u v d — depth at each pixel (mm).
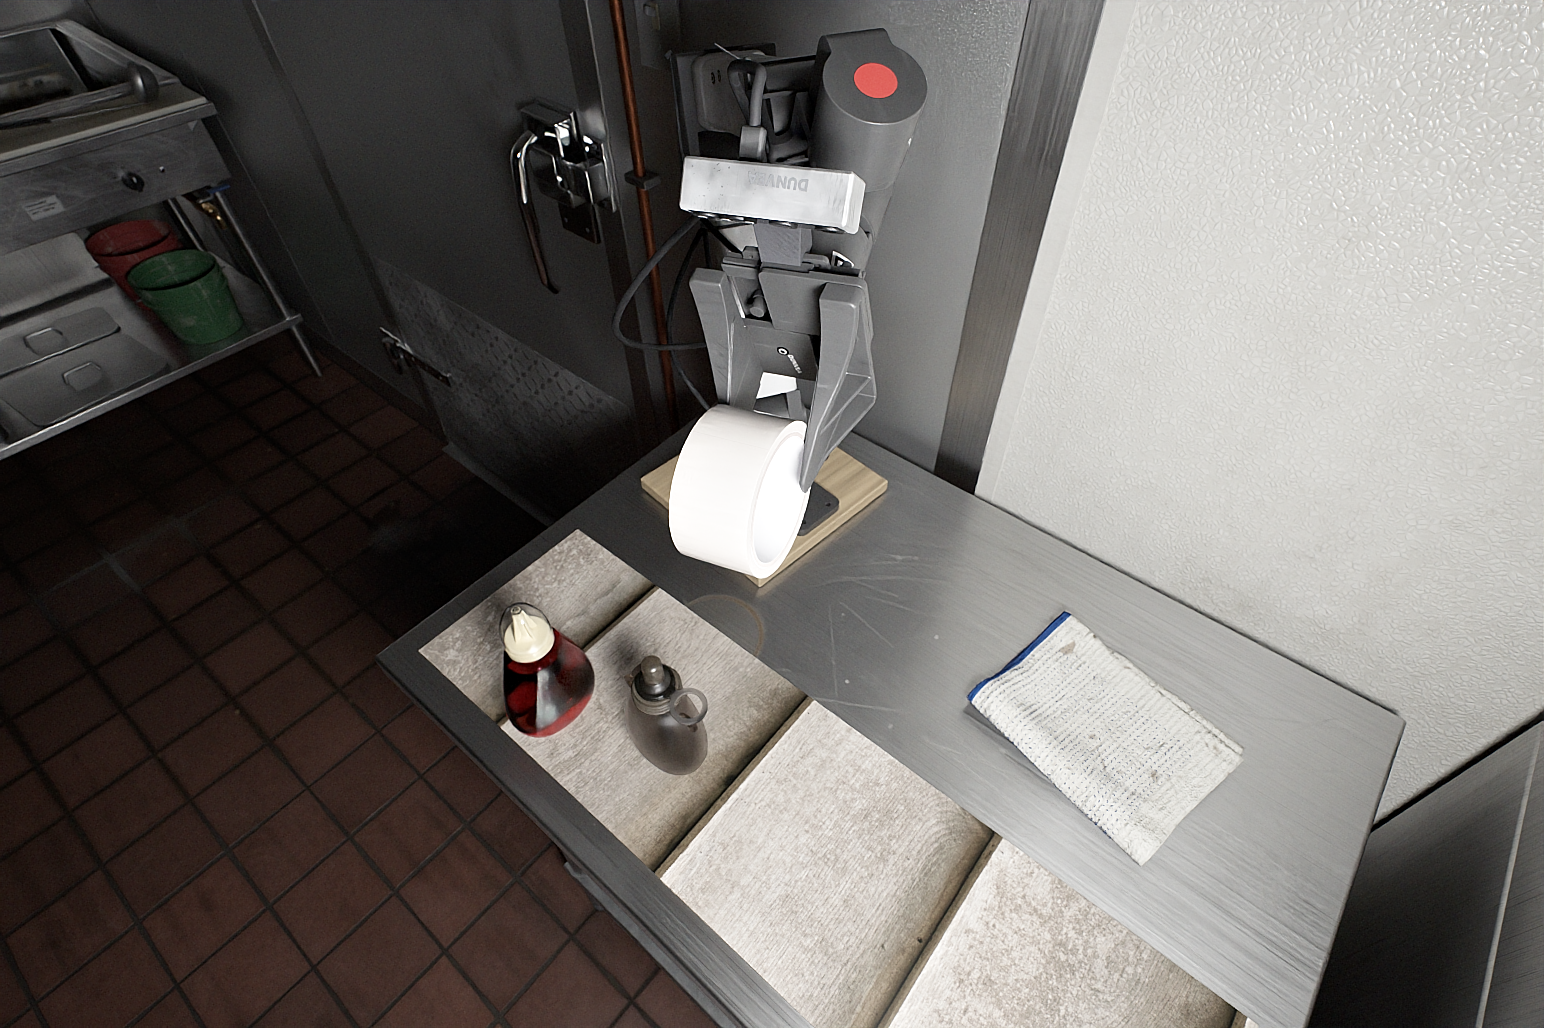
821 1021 610
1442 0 505
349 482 2234
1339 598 782
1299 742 762
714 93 663
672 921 660
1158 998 620
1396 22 523
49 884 1535
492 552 2060
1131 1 604
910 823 708
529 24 1052
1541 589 664
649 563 911
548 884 1516
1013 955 639
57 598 1977
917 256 864
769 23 816
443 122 1329
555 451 1849
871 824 708
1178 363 745
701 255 1098
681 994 1394
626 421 1530
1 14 2086
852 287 417
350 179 1698
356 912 1490
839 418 498
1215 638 839
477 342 1769
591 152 1103
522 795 732
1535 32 489
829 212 380
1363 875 852
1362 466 695
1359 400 665
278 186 1997
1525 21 489
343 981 1416
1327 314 643
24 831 1602
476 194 1396
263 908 1498
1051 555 915
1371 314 624
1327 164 587
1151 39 611
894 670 815
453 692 803
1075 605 868
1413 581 726
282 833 1588
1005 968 633
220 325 2277
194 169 2012
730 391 474
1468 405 619
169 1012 1392
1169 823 695
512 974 1418
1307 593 801
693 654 826
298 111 1659
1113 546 925
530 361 1650
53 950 1461
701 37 882
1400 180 566
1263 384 707
